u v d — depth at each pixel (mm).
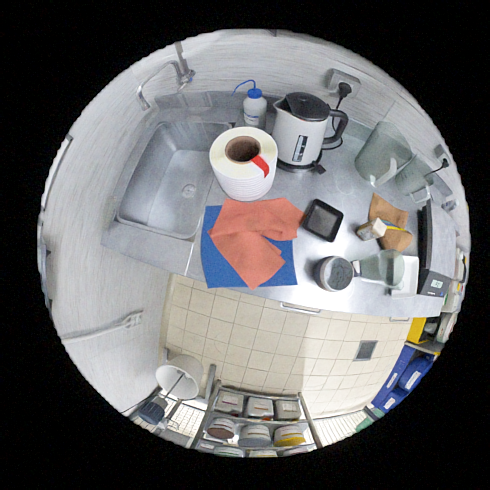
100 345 563
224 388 1172
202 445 409
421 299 494
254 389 1276
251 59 350
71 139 229
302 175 559
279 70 386
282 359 1316
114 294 725
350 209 543
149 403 596
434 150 359
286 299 512
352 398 1210
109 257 668
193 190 789
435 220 447
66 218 364
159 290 1241
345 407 1191
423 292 460
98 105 272
